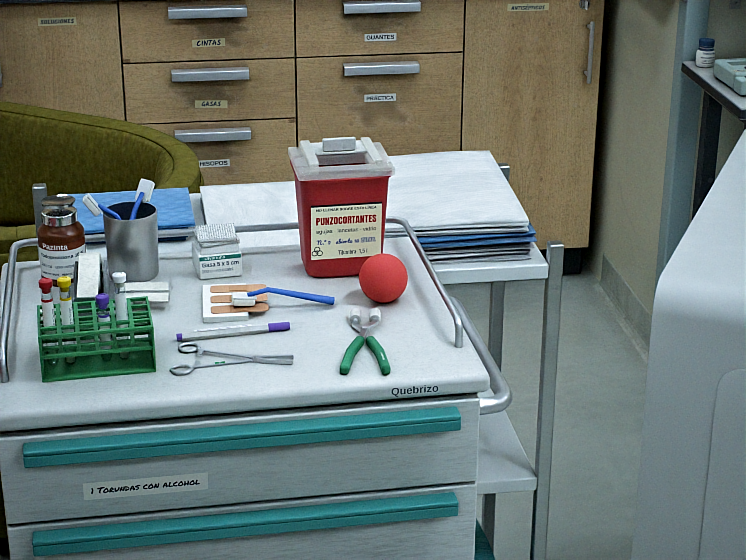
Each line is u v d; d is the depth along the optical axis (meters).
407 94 4.001
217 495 1.714
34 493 1.671
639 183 3.899
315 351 1.770
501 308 2.652
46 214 1.912
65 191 3.399
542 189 4.169
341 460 1.725
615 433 3.503
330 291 1.930
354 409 1.703
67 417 1.640
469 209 2.257
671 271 2.162
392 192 2.346
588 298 4.207
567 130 4.109
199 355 1.752
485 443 2.479
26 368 1.727
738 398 2.130
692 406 2.166
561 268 2.235
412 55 3.960
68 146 3.353
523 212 2.249
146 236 1.931
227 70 3.875
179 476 1.695
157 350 1.771
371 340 1.771
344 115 3.999
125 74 3.869
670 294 2.125
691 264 2.186
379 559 1.790
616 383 3.735
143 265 1.944
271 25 3.873
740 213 2.377
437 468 1.753
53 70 3.838
